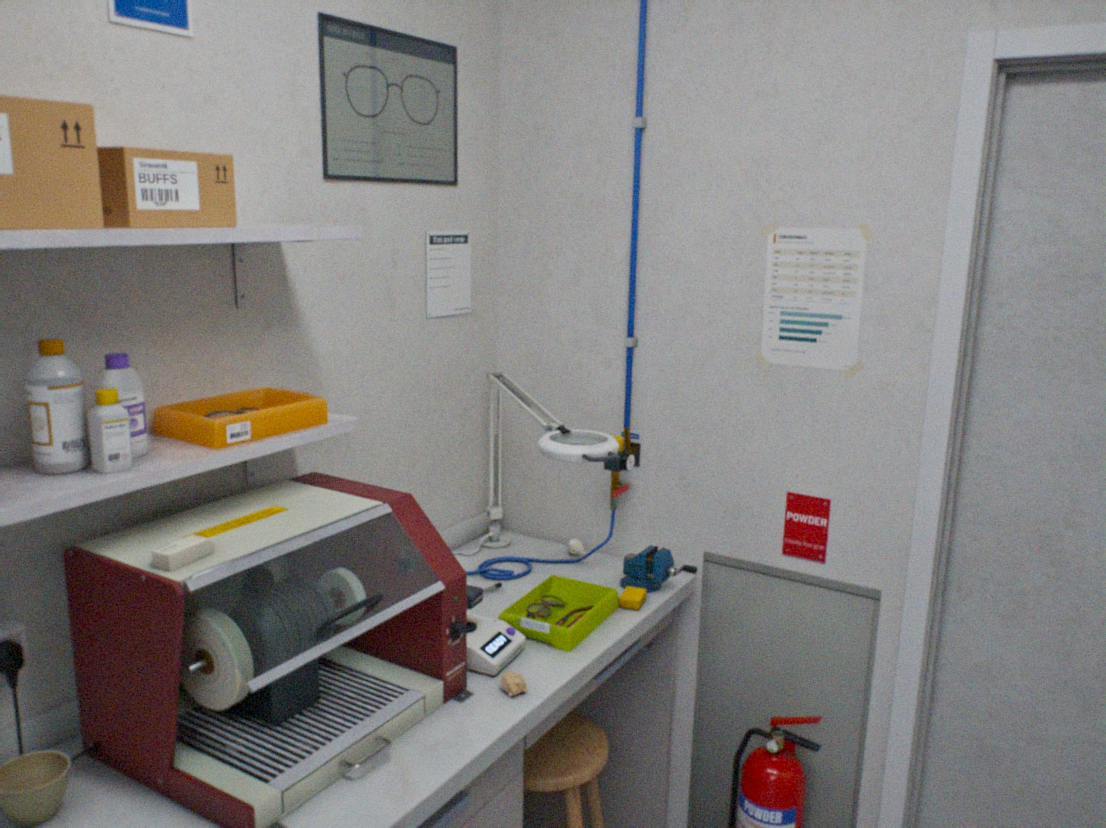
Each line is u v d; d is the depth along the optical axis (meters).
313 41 1.768
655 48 2.063
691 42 2.019
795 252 1.982
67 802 1.346
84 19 1.386
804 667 2.142
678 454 2.216
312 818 1.323
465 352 2.318
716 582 2.221
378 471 2.095
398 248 2.053
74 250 1.421
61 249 1.403
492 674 1.725
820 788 2.176
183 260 1.588
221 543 1.409
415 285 2.119
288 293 1.798
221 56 1.598
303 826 1.306
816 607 2.100
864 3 1.824
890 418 1.942
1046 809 1.976
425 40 2.026
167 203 1.331
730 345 2.097
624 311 2.222
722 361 2.114
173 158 1.331
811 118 1.916
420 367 2.174
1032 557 1.900
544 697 1.662
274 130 1.717
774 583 2.143
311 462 1.912
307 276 1.834
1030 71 1.737
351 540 1.677
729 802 2.313
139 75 1.473
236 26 1.616
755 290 2.044
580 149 2.205
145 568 1.308
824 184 1.926
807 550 2.086
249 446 1.508
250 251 1.707
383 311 2.038
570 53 2.174
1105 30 1.617
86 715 1.438
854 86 1.861
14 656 1.357
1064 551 1.867
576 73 2.175
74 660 1.427
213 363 1.669
